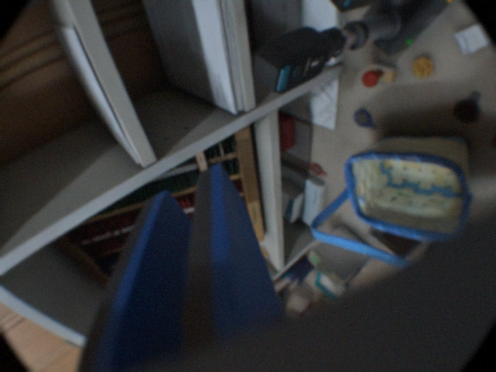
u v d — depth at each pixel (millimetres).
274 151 436
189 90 409
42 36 313
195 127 339
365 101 453
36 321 272
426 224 389
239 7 264
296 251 781
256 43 545
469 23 258
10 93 318
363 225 639
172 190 444
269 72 210
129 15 381
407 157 320
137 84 444
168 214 70
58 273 399
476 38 249
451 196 386
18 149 360
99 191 267
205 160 428
